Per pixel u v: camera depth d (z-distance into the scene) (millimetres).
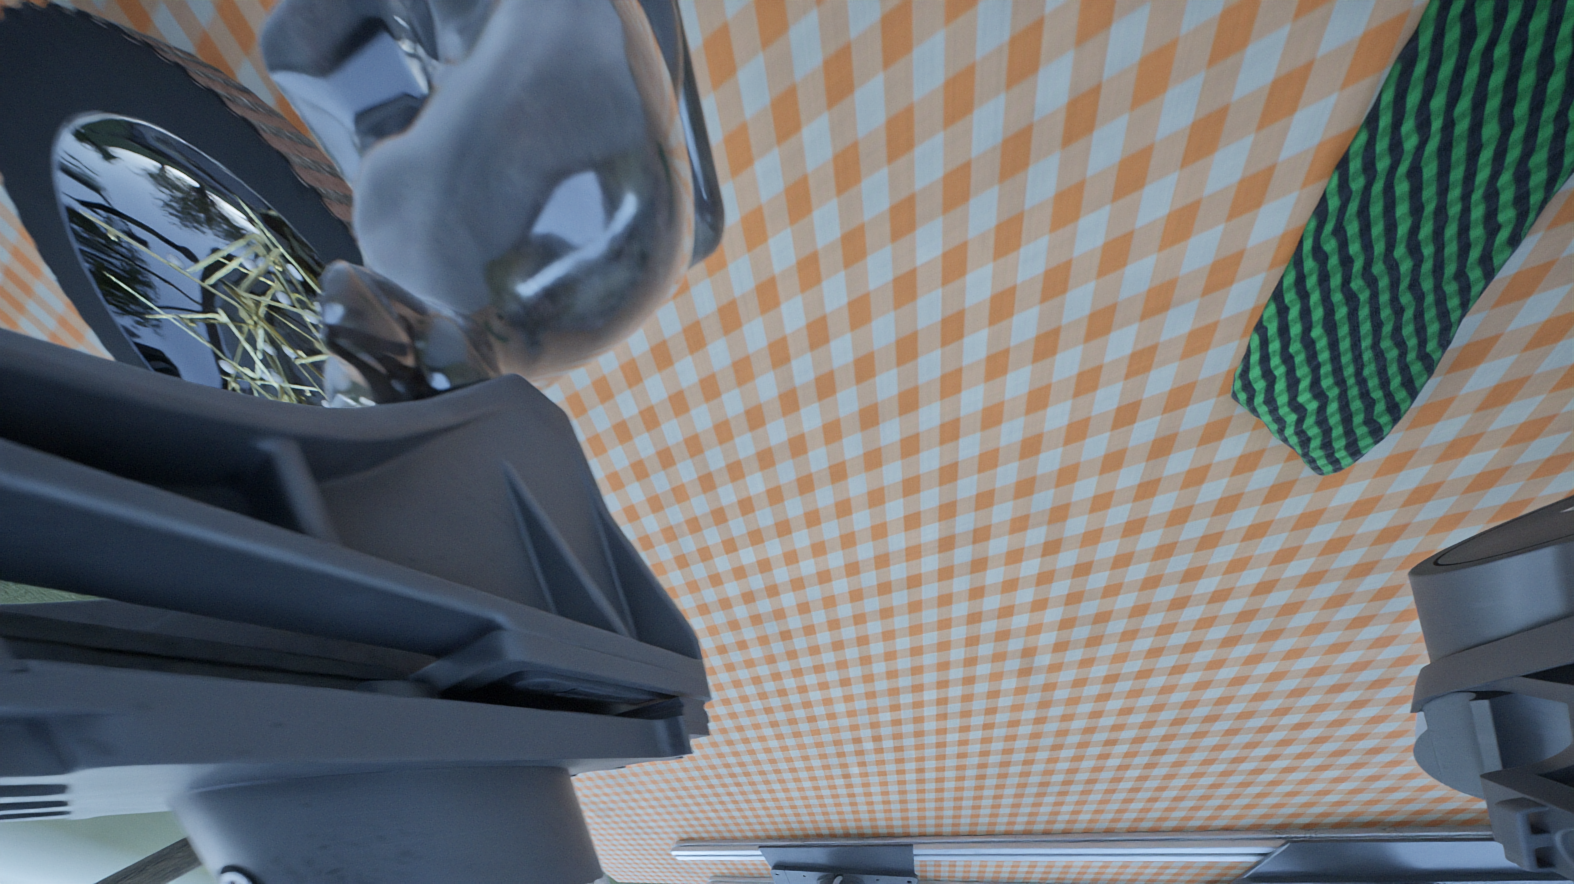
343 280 56
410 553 59
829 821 511
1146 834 414
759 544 257
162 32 149
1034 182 143
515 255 77
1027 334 170
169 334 212
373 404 74
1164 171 137
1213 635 253
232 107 148
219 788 52
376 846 57
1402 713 271
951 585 256
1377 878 365
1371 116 123
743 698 367
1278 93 124
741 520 248
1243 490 197
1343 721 283
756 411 205
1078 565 235
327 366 74
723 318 182
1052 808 414
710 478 233
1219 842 386
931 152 141
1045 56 126
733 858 598
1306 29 116
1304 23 116
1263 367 161
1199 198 140
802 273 168
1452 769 151
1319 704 277
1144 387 176
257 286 197
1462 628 122
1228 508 203
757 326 182
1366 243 138
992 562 242
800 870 565
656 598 90
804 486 228
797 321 179
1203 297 155
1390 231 136
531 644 57
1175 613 247
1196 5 116
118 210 178
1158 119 130
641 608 93
